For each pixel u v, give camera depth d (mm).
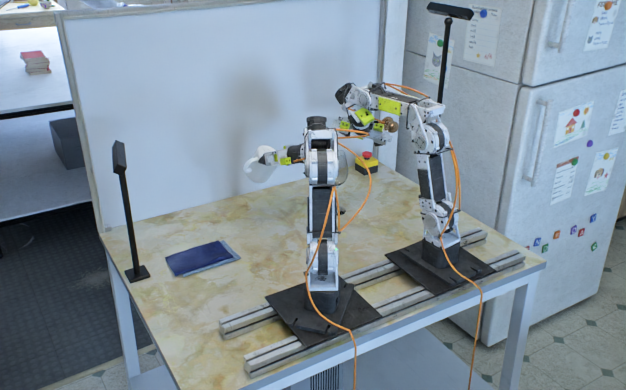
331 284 1519
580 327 2862
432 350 2372
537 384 2541
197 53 1948
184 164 2079
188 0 2117
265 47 2063
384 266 1752
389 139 1936
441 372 2269
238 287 1730
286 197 2227
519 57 2148
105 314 2947
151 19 1834
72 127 3959
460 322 2783
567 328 2854
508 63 2194
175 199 2115
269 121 2187
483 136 2379
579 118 2360
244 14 1978
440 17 2424
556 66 2159
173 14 1862
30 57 3626
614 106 2456
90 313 2956
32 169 3886
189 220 2077
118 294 2088
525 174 2317
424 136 1613
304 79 2194
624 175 2715
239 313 1563
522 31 2113
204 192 2164
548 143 2317
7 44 4292
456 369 2283
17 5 5184
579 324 2881
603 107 2418
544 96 2190
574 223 2652
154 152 2005
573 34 2139
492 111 2309
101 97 1849
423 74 2585
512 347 2002
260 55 2065
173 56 1912
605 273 3251
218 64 1999
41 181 3731
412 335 2449
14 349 2746
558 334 2816
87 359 2677
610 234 2861
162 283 1751
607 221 2798
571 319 2912
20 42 4351
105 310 2974
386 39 2481
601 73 2323
